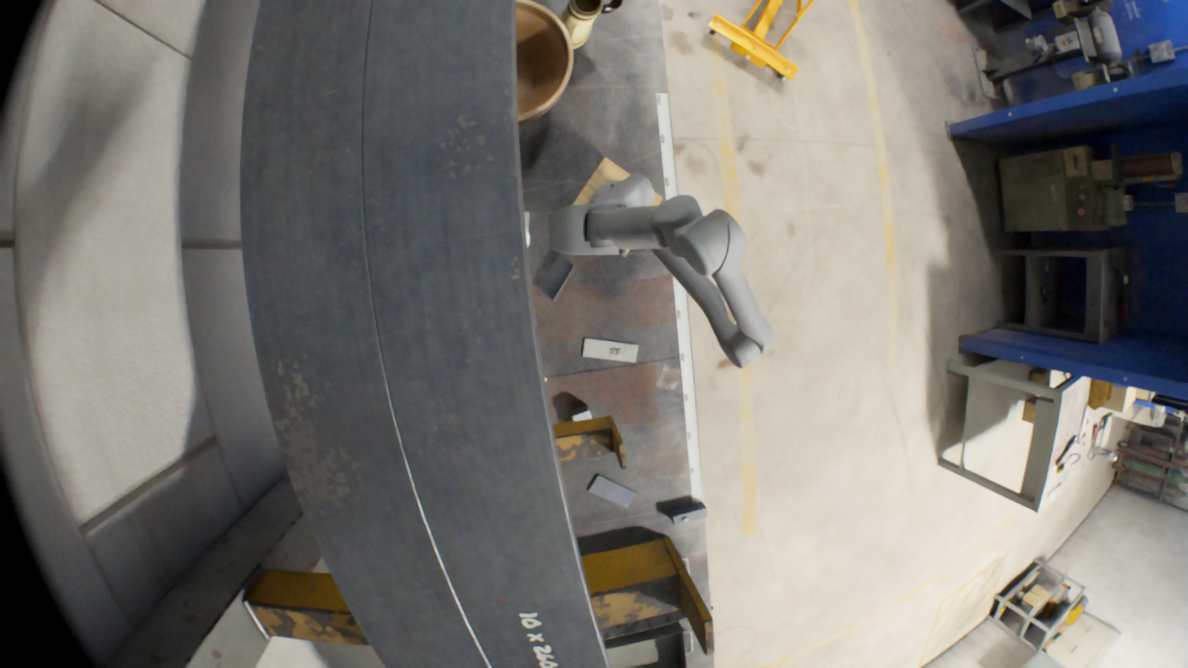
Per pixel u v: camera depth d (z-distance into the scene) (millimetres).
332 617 193
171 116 214
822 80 2041
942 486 2574
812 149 2042
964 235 2430
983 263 2513
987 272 2534
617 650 986
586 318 912
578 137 880
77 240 115
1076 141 2146
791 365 2083
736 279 559
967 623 3122
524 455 190
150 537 140
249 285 146
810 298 2088
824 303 2115
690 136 1860
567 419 914
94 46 95
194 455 228
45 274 83
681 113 1841
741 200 1948
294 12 139
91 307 129
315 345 158
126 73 141
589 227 666
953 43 2360
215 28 250
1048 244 2553
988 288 2548
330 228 158
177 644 94
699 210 579
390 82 160
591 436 545
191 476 215
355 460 166
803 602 2281
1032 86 2400
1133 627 1932
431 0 161
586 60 871
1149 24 1281
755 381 2031
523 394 189
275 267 150
